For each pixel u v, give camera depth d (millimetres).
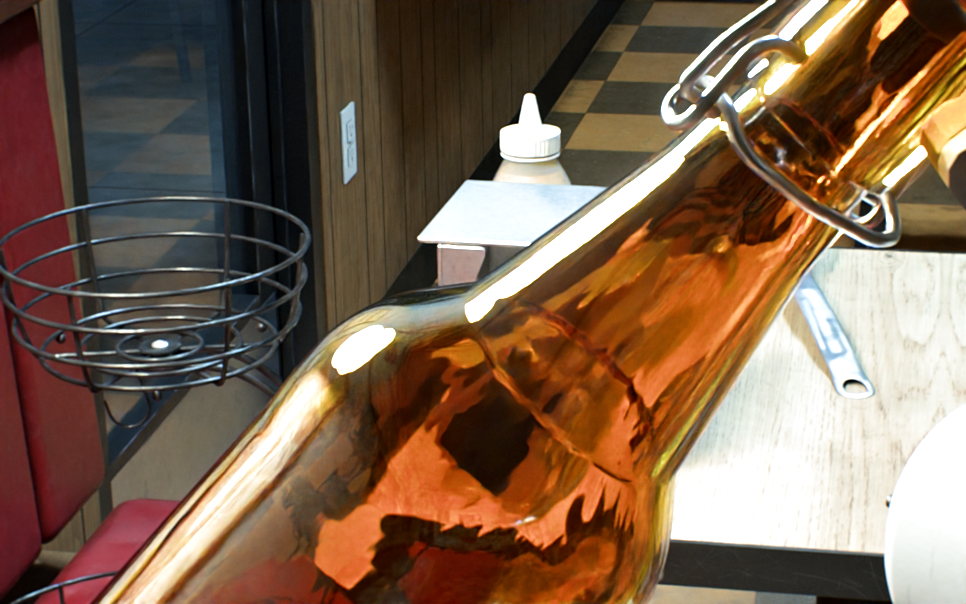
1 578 1967
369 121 3662
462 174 4389
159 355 1626
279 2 3267
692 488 1496
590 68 5696
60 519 2093
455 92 4291
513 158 1675
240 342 1634
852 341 1745
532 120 1676
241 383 3250
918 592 771
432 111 4107
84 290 2484
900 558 775
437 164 4168
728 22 6153
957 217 4492
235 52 3205
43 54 2331
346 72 3508
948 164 316
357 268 3632
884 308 1813
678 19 6199
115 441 2816
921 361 1703
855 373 1666
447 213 1504
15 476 1998
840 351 1698
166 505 2181
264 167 3313
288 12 3269
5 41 1992
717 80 326
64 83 2399
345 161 3508
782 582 1414
